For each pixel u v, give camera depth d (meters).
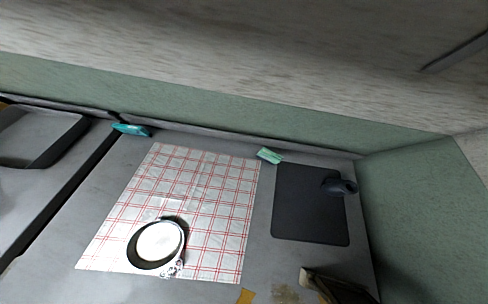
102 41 0.214
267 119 0.372
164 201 0.390
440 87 0.208
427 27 0.143
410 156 0.391
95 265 0.311
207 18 0.164
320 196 0.458
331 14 0.144
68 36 0.214
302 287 0.341
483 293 0.239
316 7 0.141
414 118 0.284
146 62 0.242
